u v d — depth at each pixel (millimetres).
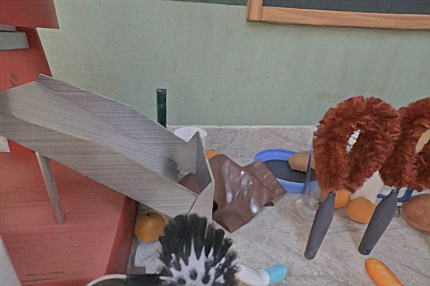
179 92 594
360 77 637
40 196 340
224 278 204
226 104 624
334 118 269
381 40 600
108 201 338
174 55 553
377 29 586
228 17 532
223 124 648
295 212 478
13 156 442
